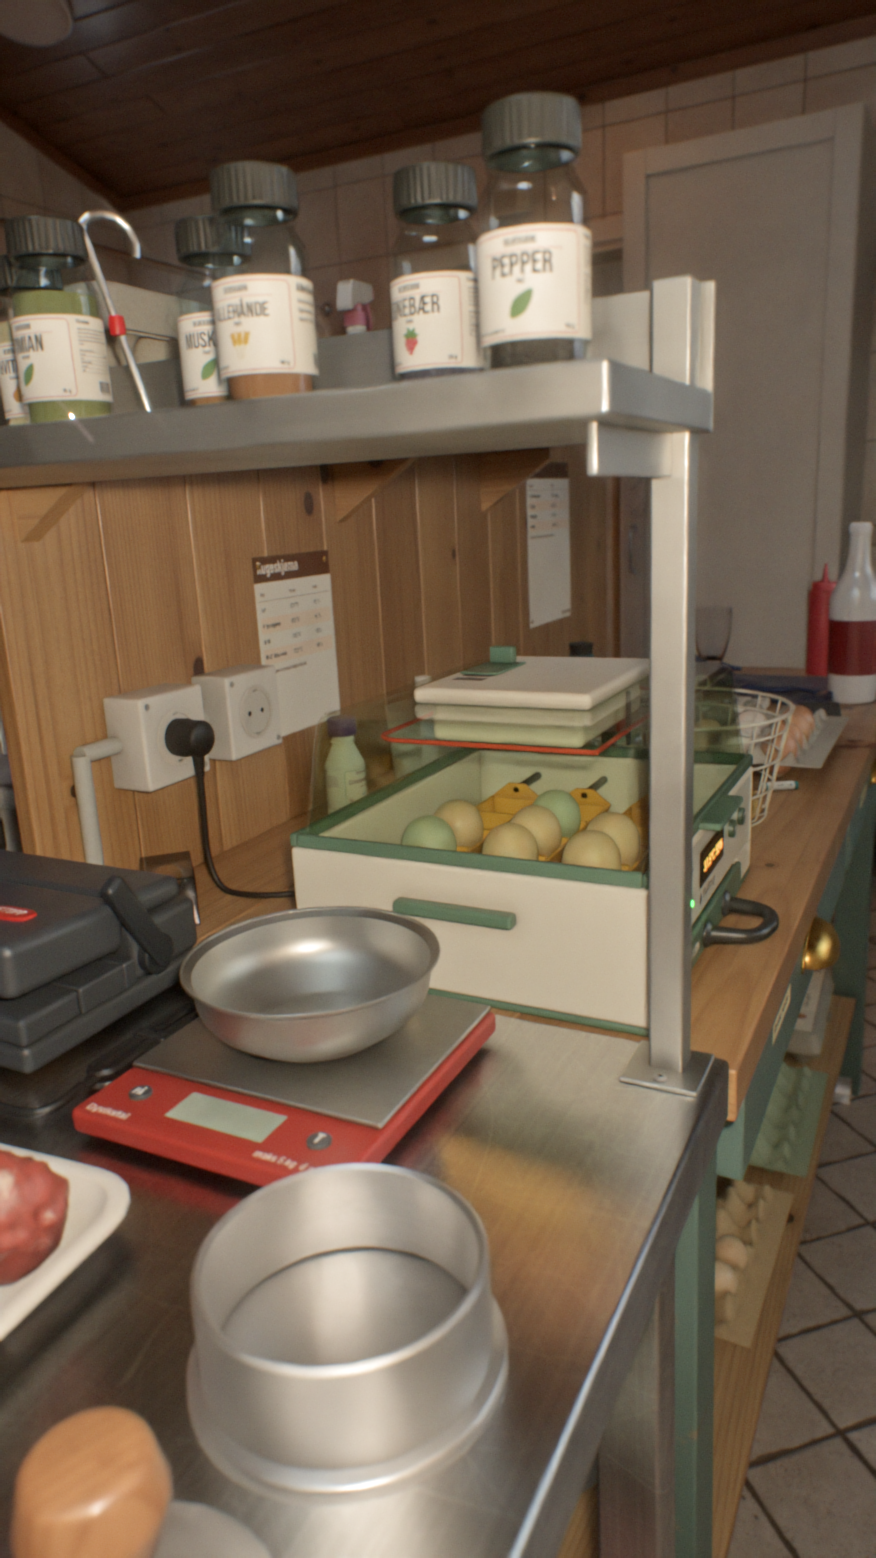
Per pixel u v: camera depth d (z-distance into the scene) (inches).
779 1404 55.65
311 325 19.16
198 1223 19.23
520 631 69.81
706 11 119.59
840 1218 69.35
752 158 108.28
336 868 29.26
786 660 118.87
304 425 17.10
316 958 26.30
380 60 131.83
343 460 23.50
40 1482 10.78
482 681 30.85
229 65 135.27
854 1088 82.83
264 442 17.54
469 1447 14.42
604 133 133.89
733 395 114.56
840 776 49.54
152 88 141.20
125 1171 20.89
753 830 42.30
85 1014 25.72
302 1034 21.19
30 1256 17.55
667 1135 21.12
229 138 150.50
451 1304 16.65
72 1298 17.57
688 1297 28.59
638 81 130.09
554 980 26.91
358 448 19.40
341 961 26.22
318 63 133.40
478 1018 24.45
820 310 108.79
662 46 125.43
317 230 154.98
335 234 153.84
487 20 123.65
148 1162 21.13
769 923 30.22
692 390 18.92
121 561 36.69
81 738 35.60
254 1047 21.58
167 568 38.80
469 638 62.73
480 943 27.67
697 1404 29.45
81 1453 11.01
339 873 29.25
